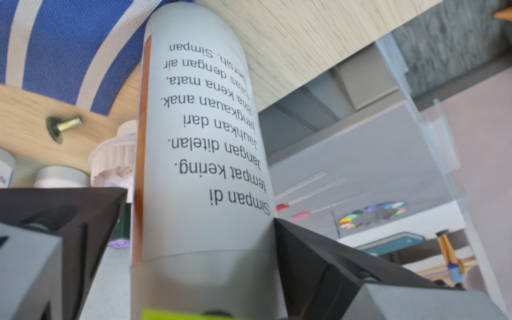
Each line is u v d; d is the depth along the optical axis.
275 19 0.178
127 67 0.190
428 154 0.266
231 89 0.137
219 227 0.095
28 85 0.186
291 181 0.272
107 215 0.081
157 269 0.086
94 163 0.211
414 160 0.273
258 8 0.170
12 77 0.177
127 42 0.174
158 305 0.081
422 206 0.426
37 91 0.192
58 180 0.269
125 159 0.203
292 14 0.176
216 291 0.084
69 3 0.145
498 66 1.451
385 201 0.372
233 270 0.090
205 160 0.106
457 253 0.704
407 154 0.258
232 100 0.134
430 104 1.638
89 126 0.237
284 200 0.313
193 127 0.111
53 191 0.077
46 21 0.151
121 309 0.356
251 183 0.117
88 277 0.072
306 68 0.218
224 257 0.091
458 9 1.173
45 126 0.206
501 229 1.236
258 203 0.115
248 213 0.106
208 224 0.094
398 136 0.227
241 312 0.085
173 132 0.109
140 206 0.100
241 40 0.188
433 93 1.646
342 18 0.184
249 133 0.134
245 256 0.096
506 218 1.236
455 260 0.605
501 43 1.380
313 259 0.085
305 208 0.347
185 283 0.083
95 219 0.068
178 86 0.121
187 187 0.098
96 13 0.154
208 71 0.132
